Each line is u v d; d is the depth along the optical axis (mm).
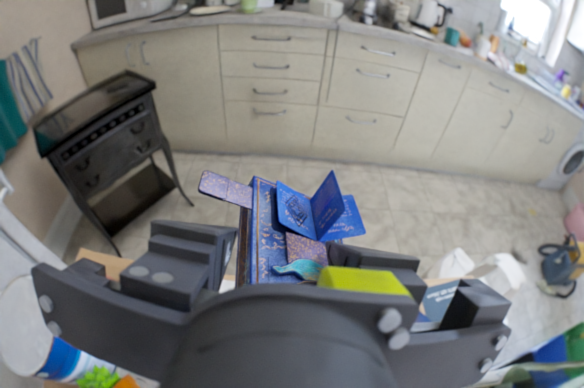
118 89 826
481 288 73
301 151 1648
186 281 67
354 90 1225
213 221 1332
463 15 1190
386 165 1688
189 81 1220
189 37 1032
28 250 407
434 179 1630
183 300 61
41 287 52
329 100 1284
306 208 174
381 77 1109
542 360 648
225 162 1627
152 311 55
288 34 1025
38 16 627
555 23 954
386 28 971
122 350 55
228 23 966
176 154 1662
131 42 1020
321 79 1214
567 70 1143
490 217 1423
